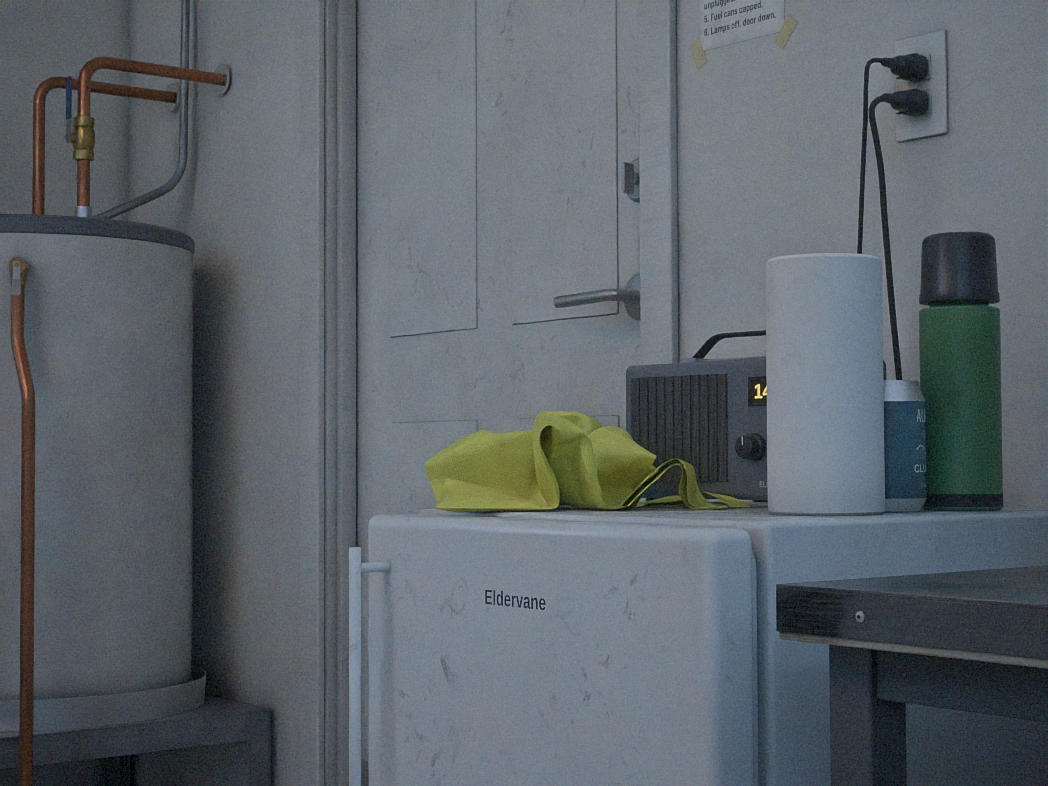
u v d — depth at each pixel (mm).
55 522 2809
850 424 1512
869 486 1519
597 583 1451
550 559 1501
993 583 1249
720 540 1353
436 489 1801
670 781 1376
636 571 1413
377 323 2876
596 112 2437
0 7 3367
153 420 2931
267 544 3045
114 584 2858
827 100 2029
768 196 2101
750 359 1769
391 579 1696
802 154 2059
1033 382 1796
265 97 3083
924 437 1614
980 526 1551
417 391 2779
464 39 2691
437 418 2734
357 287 2927
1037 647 1076
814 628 1223
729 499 1751
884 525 1471
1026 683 1127
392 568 1695
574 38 2478
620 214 2396
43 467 2804
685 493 1711
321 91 2916
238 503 3131
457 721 1605
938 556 1514
